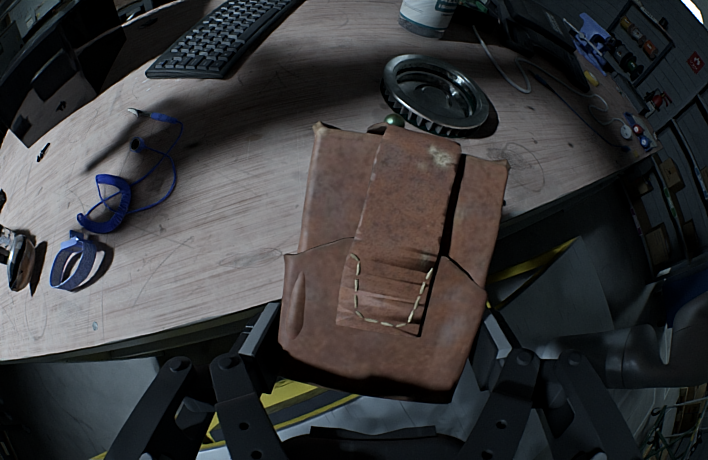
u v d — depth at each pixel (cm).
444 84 30.8
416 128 27.2
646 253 132.2
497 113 31.0
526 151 29.4
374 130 9.6
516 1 39.9
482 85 32.9
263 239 20.9
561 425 5.2
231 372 7.0
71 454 39.4
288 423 29.7
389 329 8.7
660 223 132.9
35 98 13.5
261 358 8.5
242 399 5.5
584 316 38.7
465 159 8.1
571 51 42.6
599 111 42.8
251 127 24.4
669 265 123.3
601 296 41.0
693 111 61.5
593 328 38.1
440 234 8.2
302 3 35.9
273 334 9.9
